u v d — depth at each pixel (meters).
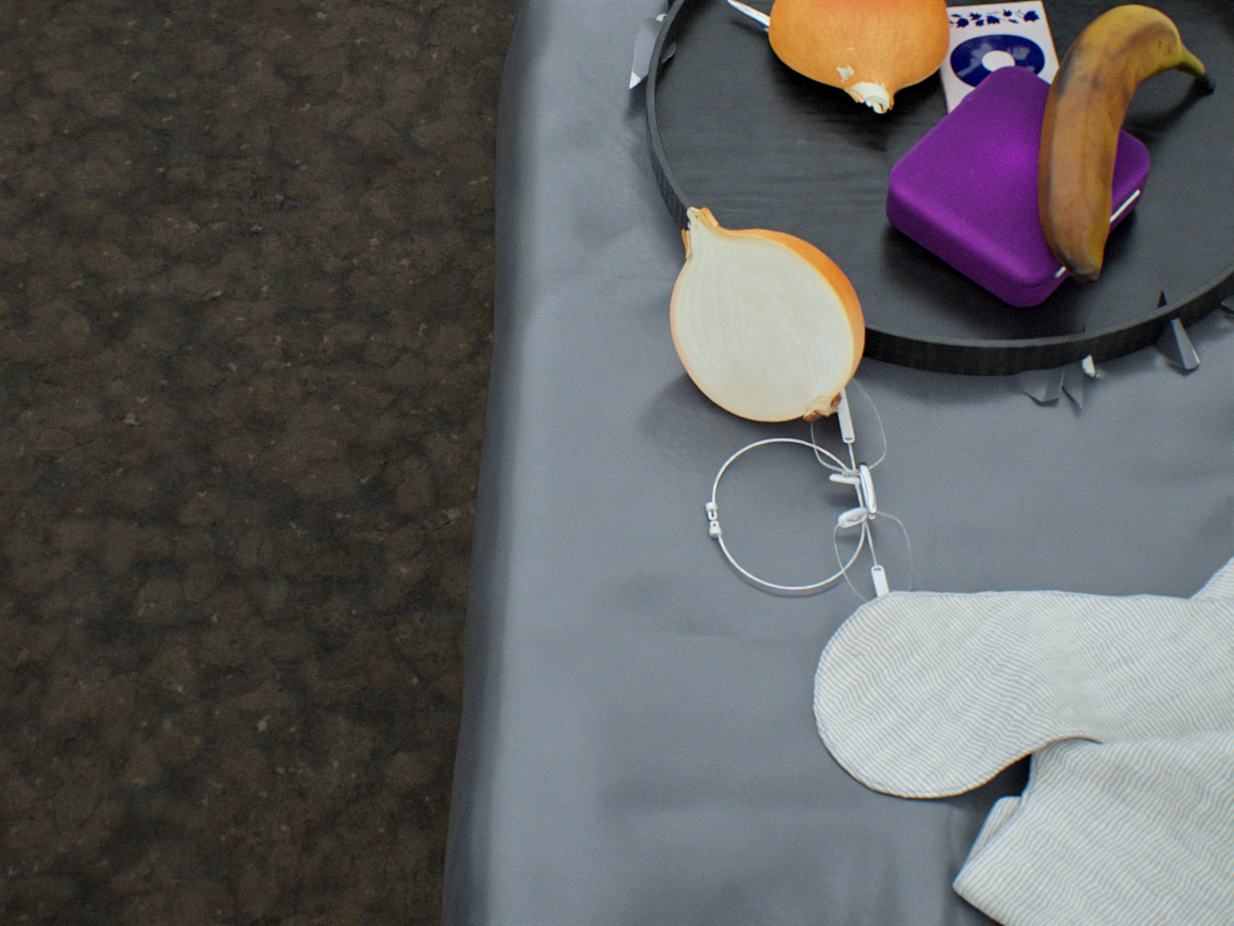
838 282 1.091
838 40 1.226
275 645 1.918
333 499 2.000
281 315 2.117
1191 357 1.145
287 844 1.815
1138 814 0.994
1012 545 1.091
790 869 0.999
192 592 1.949
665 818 1.010
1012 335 1.154
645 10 1.294
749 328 1.112
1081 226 1.121
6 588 1.955
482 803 1.024
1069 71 1.155
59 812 1.834
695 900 0.990
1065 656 1.043
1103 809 0.998
